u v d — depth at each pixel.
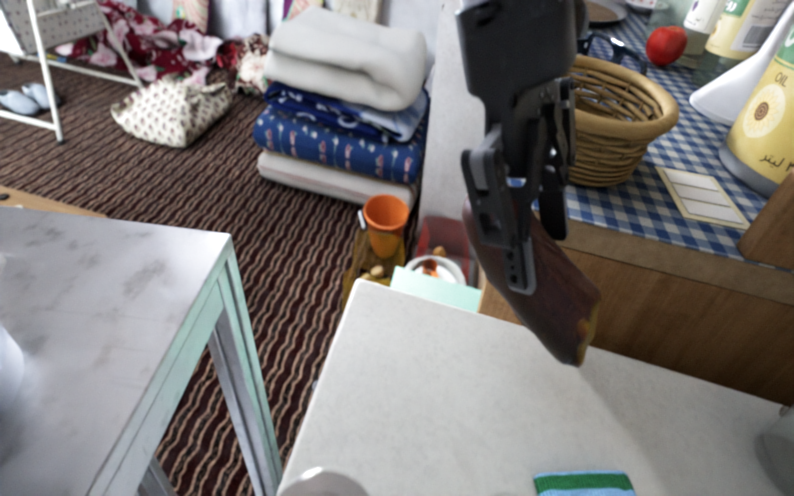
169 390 0.329
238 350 0.465
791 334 0.383
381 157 1.707
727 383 0.433
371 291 0.406
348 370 0.342
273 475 0.659
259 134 1.808
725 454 0.317
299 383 1.253
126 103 2.127
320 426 0.306
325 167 1.857
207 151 2.150
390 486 0.281
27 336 0.320
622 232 0.376
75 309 0.340
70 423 0.276
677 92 0.642
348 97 1.660
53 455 0.262
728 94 0.565
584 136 0.383
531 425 0.320
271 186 1.970
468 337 0.375
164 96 2.186
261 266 1.590
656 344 0.432
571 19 0.223
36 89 2.332
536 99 0.255
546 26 0.213
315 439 0.299
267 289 1.510
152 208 1.787
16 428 0.272
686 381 0.360
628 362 0.369
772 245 0.345
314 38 1.616
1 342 0.290
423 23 2.893
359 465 0.289
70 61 2.823
